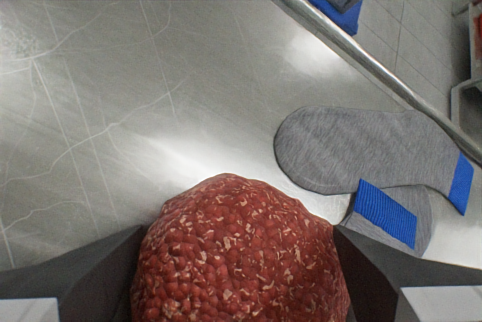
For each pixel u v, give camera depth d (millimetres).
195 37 197
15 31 145
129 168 153
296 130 216
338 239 137
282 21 245
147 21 182
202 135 179
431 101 2142
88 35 162
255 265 118
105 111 155
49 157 137
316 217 147
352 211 218
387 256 107
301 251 128
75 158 142
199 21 202
